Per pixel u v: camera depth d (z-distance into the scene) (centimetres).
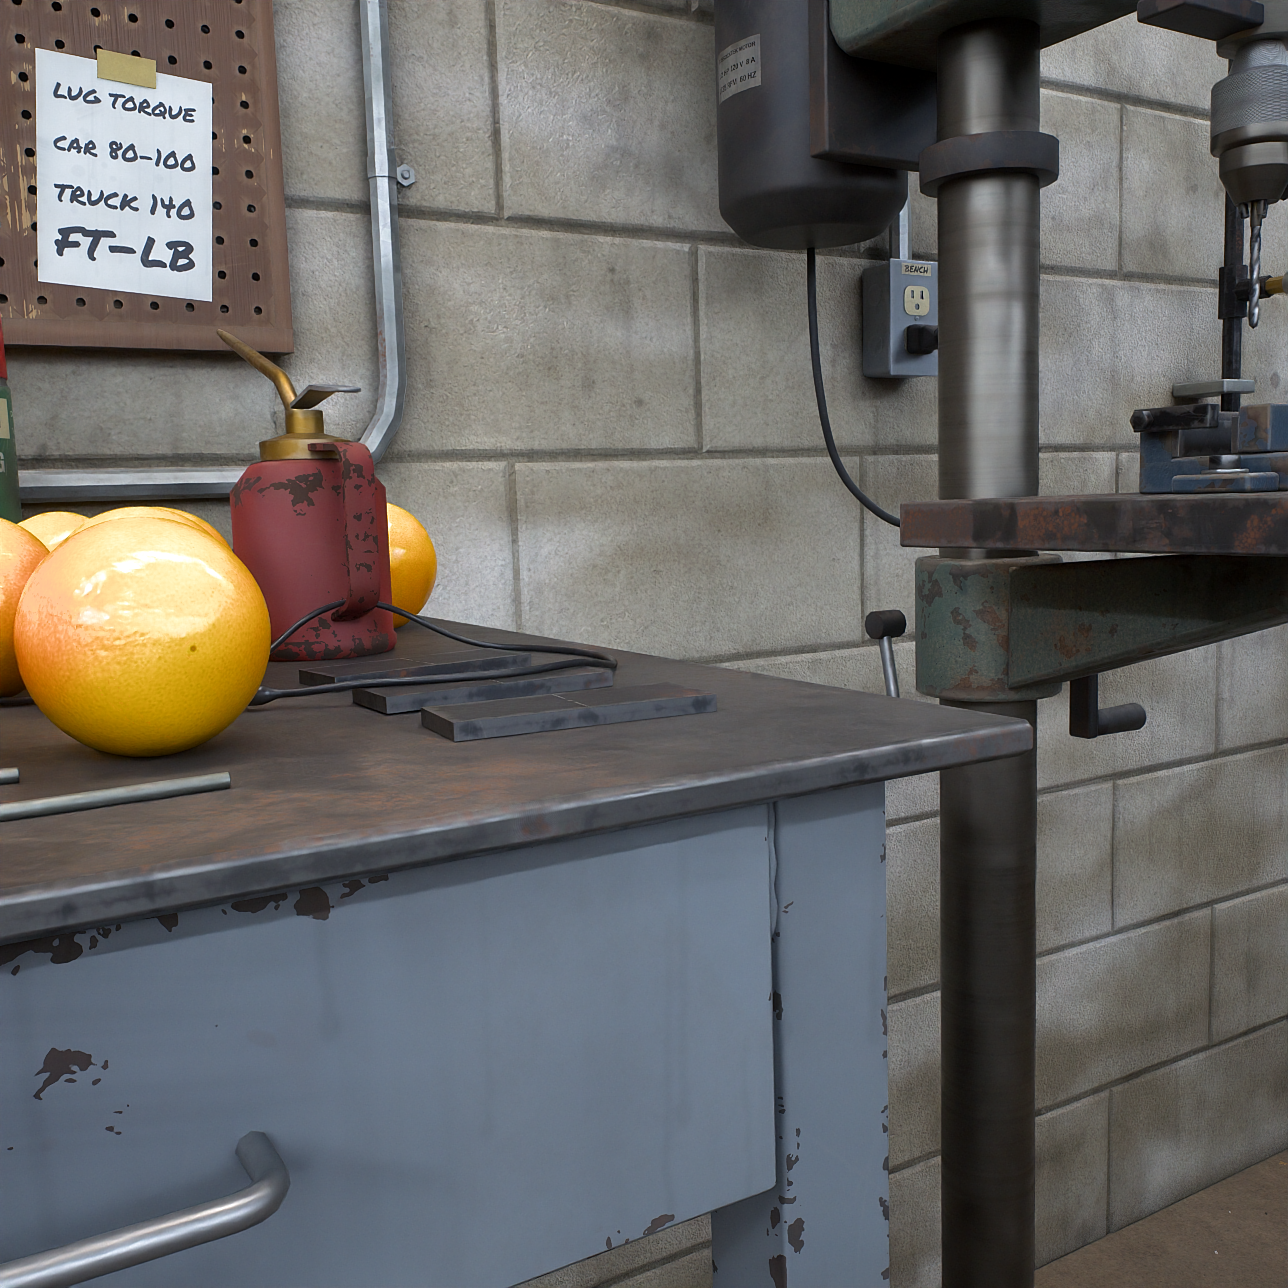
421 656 60.6
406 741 42.7
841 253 130.1
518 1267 37.5
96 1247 28.2
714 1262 48.4
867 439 133.5
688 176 119.6
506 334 111.6
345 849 30.5
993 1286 100.4
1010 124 90.0
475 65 107.9
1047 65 142.2
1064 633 87.1
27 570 52.8
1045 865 153.3
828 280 129.1
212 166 95.4
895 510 136.3
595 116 114.1
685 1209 40.5
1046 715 151.2
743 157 105.9
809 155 102.9
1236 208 150.7
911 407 136.3
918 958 143.7
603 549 118.3
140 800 34.9
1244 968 176.1
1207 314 160.2
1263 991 178.9
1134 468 155.5
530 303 112.5
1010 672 91.7
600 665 56.1
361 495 63.1
